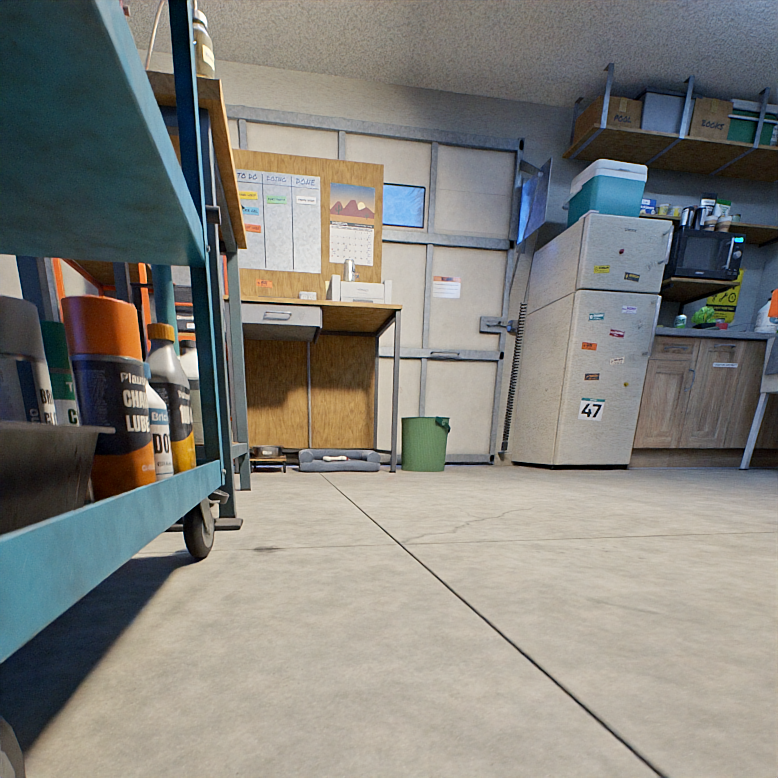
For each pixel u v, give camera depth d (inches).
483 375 128.69
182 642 17.54
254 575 26.15
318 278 109.83
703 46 96.33
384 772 10.80
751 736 12.22
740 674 15.46
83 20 10.96
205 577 25.71
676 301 132.15
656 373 114.39
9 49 11.79
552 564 28.88
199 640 17.73
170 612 20.54
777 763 11.21
